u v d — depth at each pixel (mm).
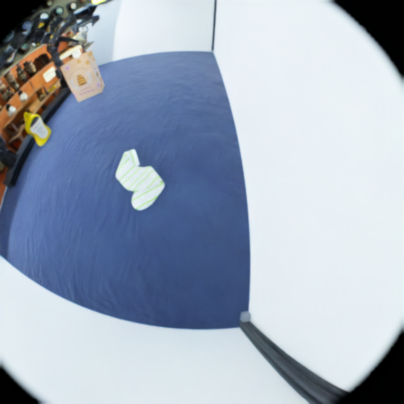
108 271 295
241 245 316
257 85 242
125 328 219
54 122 519
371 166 52
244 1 121
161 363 128
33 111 829
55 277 279
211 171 381
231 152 403
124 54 782
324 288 93
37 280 267
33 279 266
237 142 417
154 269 300
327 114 91
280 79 156
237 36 272
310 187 135
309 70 90
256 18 132
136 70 655
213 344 187
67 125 490
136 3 330
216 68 637
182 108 477
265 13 95
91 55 392
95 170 390
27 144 428
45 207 351
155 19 510
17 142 980
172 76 589
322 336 67
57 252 304
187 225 333
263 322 191
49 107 541
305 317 104
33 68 592
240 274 294
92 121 478
